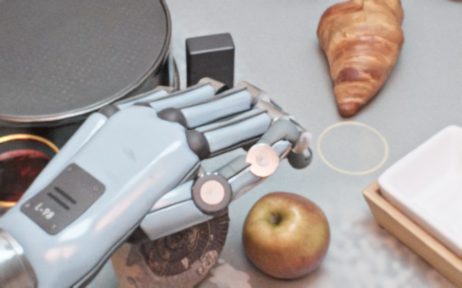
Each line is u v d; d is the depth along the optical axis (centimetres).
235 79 82.2
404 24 87.3
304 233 64.3
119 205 51.8
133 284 63.7
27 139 65.4
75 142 56.2
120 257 62.4
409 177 70.1
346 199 73.5
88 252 51.0
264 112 57.0
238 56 84.1
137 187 52.1
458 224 68.9
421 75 82.8
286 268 65.3
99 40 75.3
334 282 68.4
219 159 76.1
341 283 68.4
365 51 78.4
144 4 78.3
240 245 70.5
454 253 66.0
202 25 86.8
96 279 68.3
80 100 70.9
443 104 80.5
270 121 56.8
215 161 75.9
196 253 65.7
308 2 89.1
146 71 73.1
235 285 68.2
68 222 51.2
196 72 76.8
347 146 77.2
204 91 59.3
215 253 66.6
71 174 53.4
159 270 64.2
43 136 70.7
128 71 73.0
